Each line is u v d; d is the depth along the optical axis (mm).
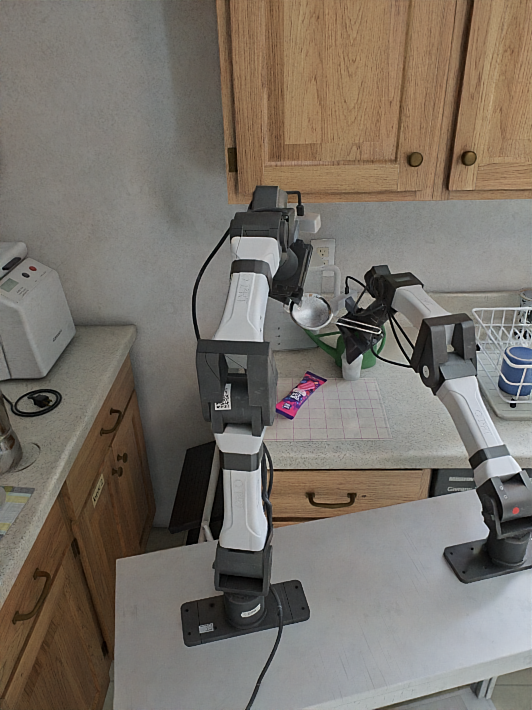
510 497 884
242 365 710
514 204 1526
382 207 1538
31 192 1540
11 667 992
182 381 1845
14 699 1002
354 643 821
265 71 1091
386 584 909
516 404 1308
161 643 828
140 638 836
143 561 961
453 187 1188
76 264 1644
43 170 1509
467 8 1041
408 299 1120
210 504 1468
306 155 1168
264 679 778
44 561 1131
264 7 1037
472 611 862
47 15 1326
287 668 791
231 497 759
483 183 1182
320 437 1224
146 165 1496
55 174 1513
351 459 1172
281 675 782
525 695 1602
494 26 1038
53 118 1441
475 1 1018
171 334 1756
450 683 804
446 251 1598
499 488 890
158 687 772
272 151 1166
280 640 828
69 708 1256
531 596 883
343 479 1236
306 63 1077
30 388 1430
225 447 728
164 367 1819
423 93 1097
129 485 1765
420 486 1268
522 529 898
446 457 1163
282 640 828
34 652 1083
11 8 1320
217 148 1470
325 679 776
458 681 807
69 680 1257
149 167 1498
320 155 1167
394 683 769
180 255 1622
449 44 1071
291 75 1088
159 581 924
